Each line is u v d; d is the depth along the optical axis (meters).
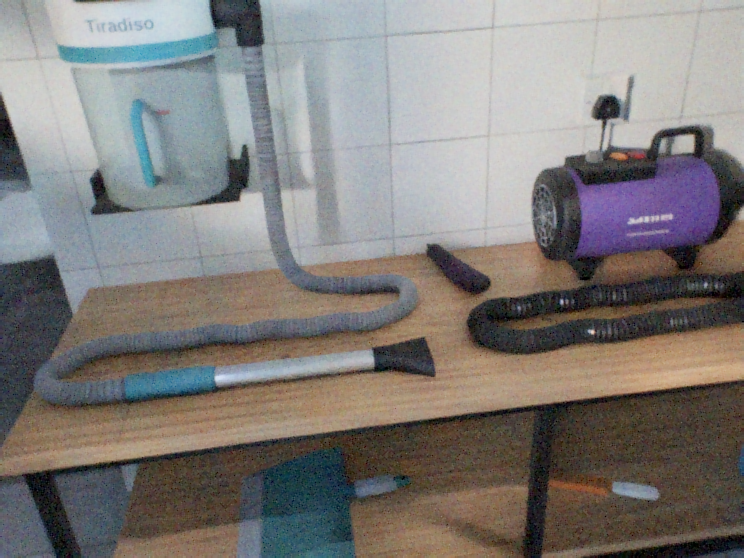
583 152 1.344
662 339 1.063
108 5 0.873
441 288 1.250
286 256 1.186
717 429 1.447
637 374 0.984
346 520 1.210
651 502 1.275
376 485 1.268
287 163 1.269
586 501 1.284
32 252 2.881
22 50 1.118
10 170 3.976
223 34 1.148
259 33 1.006
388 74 1.218
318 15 1.154
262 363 0.994
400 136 1.275
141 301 1.264
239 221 1.310
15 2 1.084
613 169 1.175
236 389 1.000
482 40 1.213
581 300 1.132
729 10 1.252
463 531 1.234
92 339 1.149
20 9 1.090
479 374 1.003
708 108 1.338
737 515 1.240
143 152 0.933
